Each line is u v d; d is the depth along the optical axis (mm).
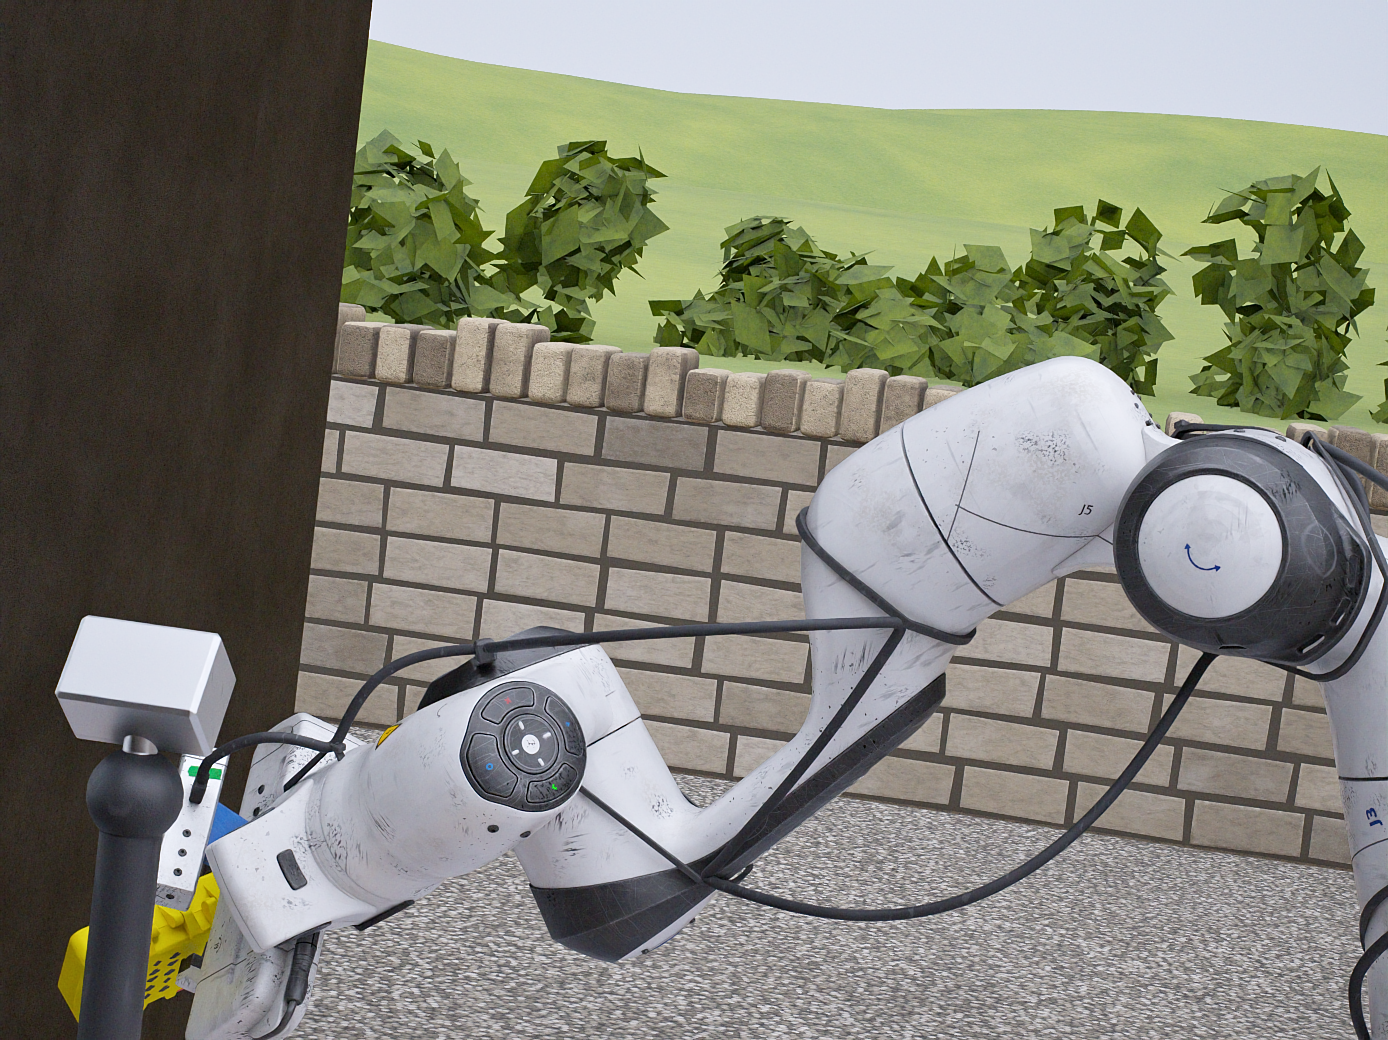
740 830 1530
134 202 3011
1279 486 1378
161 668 834
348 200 3812
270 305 3529
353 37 3736
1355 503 1433
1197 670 1469
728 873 1561
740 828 1550
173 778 844
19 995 2983
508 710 1490
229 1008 1585
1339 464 1473
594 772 1562
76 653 838
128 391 3067
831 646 1512
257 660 3673
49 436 2858
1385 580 1400
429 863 1517
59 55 2756
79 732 848
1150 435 1475
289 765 1646
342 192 3778
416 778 1492
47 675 2940
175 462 3251
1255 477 1377
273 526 3665
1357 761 1426
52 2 2723
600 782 1562
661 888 1556
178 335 3204
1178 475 1388
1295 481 1384
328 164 3698
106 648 839
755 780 1549
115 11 2887
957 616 1502
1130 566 1398
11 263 2706
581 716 1531
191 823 1598
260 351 3513
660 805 1575
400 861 1524
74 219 2849
